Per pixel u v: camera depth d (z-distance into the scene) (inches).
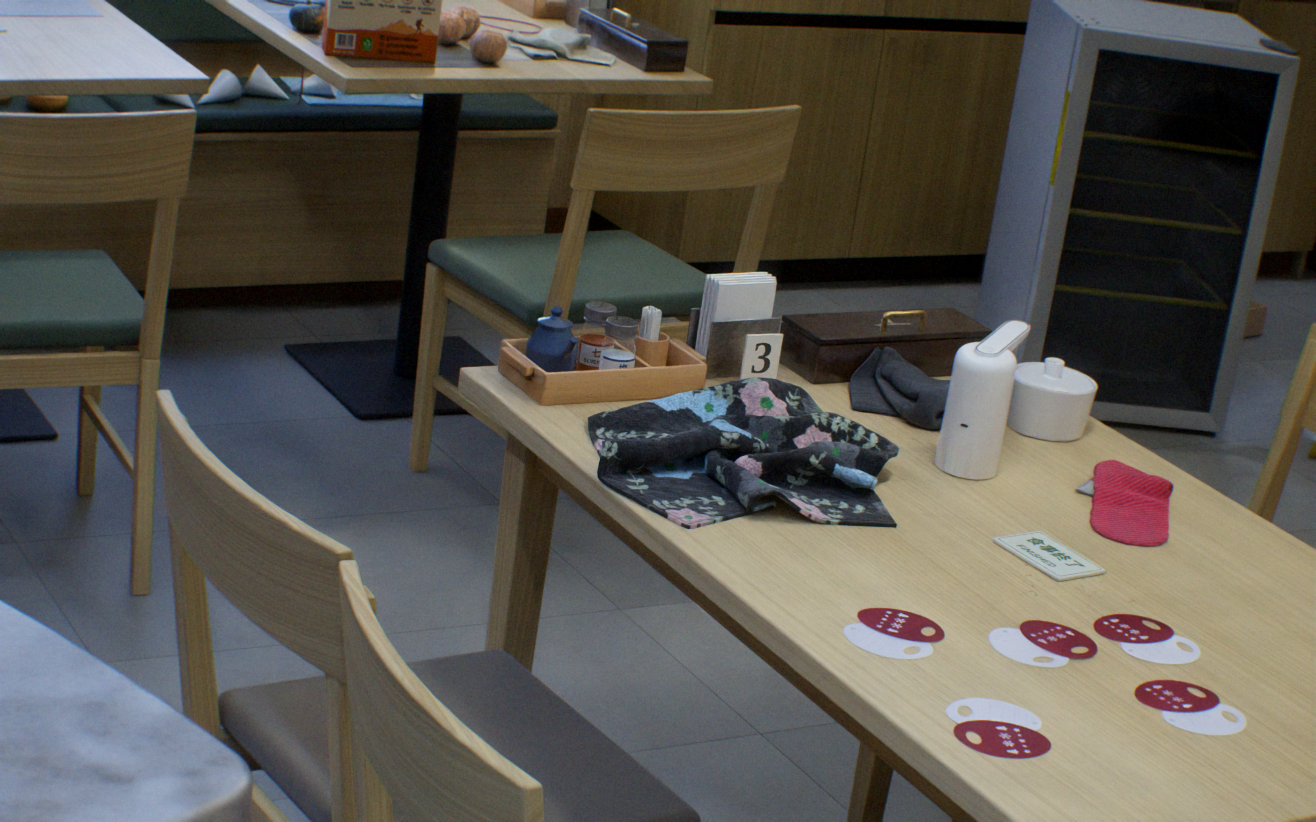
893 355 123.84
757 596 97.92
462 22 184.05
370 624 83.46
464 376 117.87
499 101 216.83
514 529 118.61
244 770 59.21
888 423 119.04
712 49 221.93
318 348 201.65
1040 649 96.67
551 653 156.12
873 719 90.25
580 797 103.54
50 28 173.86
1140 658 97.09
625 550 173.03
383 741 83.11
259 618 94.13
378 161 210.22
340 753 92.63
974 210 243.37
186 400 188.25
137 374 151.48
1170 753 89.52
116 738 59.68
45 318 149.55
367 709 84.63
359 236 211.92
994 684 93.18
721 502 106.22
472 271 171.28
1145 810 85.07
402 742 81.06
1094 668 95.71
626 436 111.80
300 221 208.64
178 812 56.85
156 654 148.17
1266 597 104.82
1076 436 120.15
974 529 107.70
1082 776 86.93
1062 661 95.87
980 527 108.02
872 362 123.87
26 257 160.03
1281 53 202.34
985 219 244.46
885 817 141.78
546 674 153.25
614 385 116.30
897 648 95.02
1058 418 119.13
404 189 212.41
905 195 238.51
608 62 185.12
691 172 162.75
